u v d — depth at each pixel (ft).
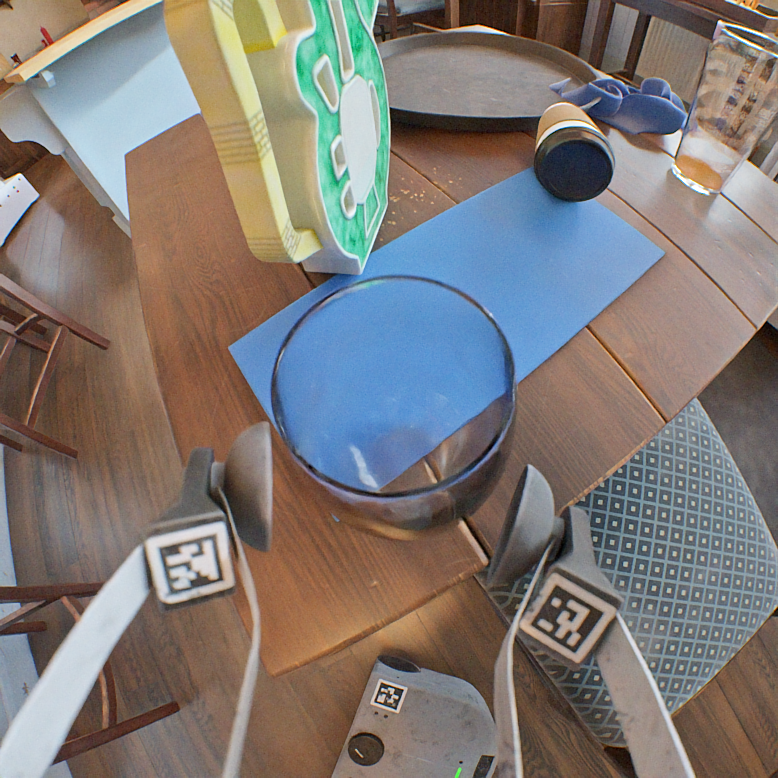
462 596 2.672
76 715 2.412
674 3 2.774
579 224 0.851
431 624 2.614
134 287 4.575
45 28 5.951
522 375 0.705
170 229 1.071
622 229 0.832
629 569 1.224
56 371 4.204
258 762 2.231
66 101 2.475
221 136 0.393
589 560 0.263
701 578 1.144
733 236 0.806
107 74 2.599
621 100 1.055
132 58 2.666
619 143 1.016
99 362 4.118
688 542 1.214
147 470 3.428
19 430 2.855
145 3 1.704
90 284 4.823
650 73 4.966
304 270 0.910
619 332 0.728
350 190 0.675
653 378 0.677
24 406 4.064
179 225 1.071
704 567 1.158
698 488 1.294
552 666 1.164
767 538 1.152
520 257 0.823
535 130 1.071
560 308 0.756
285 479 0.694
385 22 5.062
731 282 0.744
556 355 0.726
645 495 1.328
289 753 2.259
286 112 0.453
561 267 0.800
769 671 1.871
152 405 3.731
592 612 0.233
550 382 0.705
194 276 0.953
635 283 0.774
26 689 2.359
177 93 3.326
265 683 2.531
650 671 1.043
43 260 5.508
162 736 2.342
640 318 0.736
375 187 0.821
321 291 0.849
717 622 1.057
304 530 0.651
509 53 1.383
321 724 2.355
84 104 2.638
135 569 0.213
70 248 5.434
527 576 1.294
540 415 0.681
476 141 1.062
